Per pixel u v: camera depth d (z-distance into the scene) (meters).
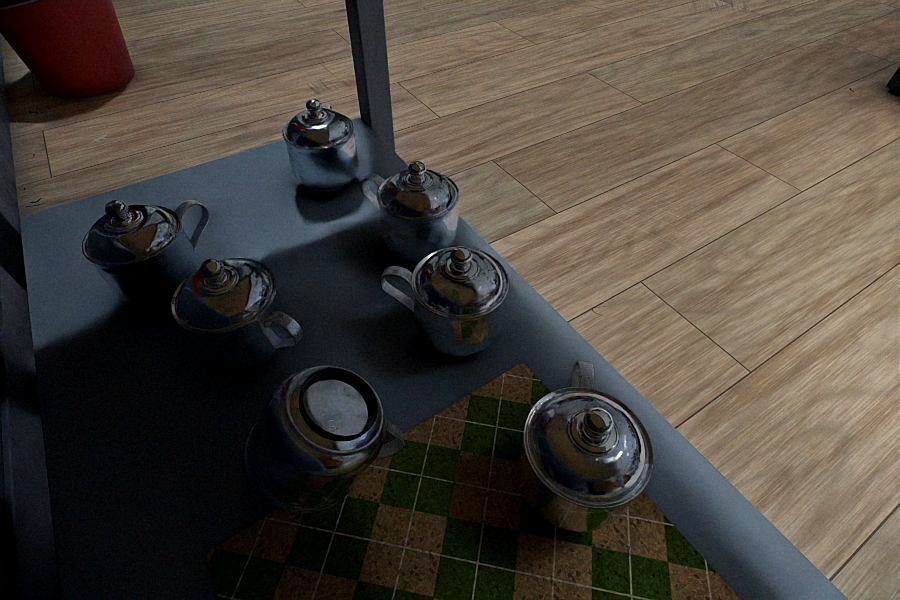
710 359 0.731
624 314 0.786
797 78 1.348
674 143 1.123
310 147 0.594
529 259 0.867
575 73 1.353
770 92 1.292
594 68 1.375
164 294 0.500
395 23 1.574
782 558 0.371
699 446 0.640
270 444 0.322
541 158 1.076
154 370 0.474
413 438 0.428
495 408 0.448
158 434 0.431
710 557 0.371
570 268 0.853
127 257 0.460
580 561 0.365
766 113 1.219
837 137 1.148
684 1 1.738
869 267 0.863
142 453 0.419
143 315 0.518
